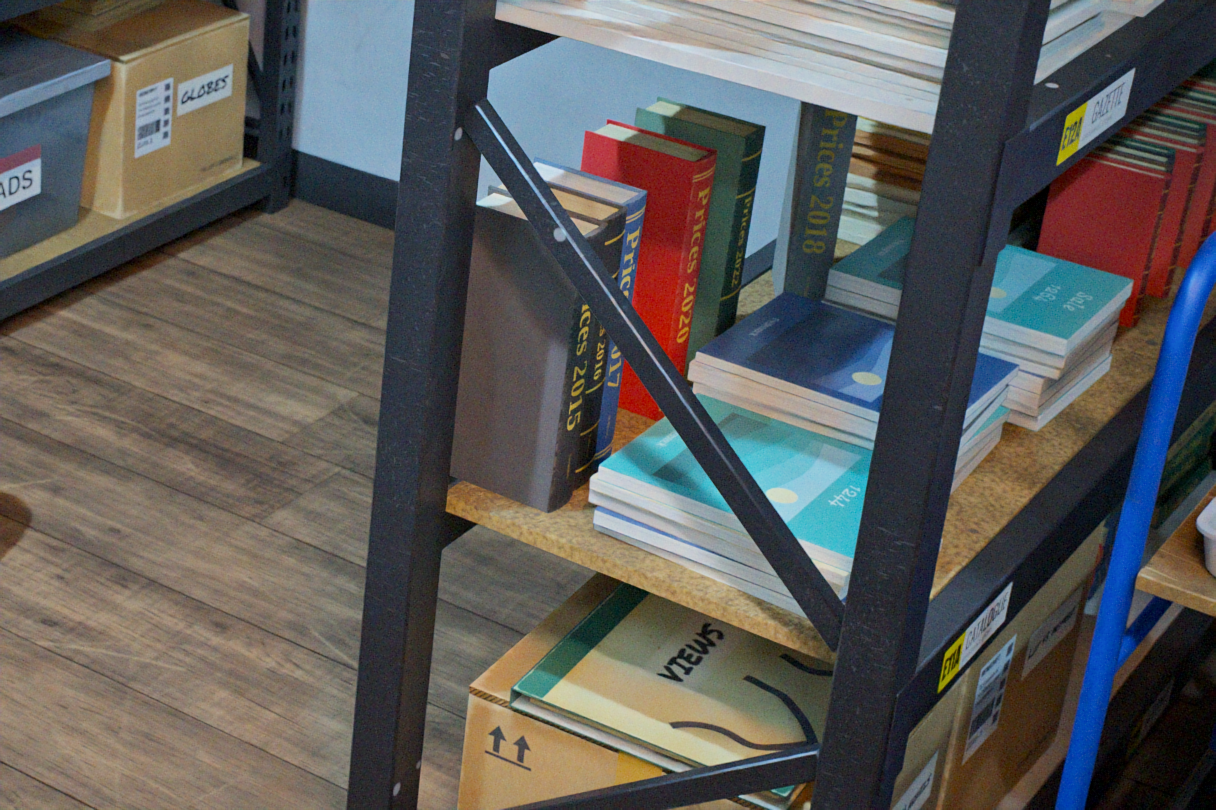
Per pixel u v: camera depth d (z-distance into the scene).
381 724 2.546
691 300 2.626
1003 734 2.894
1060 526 2.529
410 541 2.443
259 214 4.710
